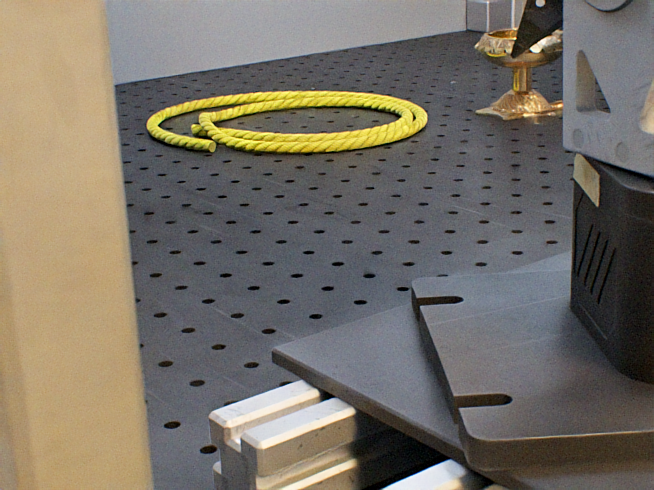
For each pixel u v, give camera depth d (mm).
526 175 732
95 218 116
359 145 814
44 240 114
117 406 123
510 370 346
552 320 382
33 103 110
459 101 966
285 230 642
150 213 688
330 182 736
